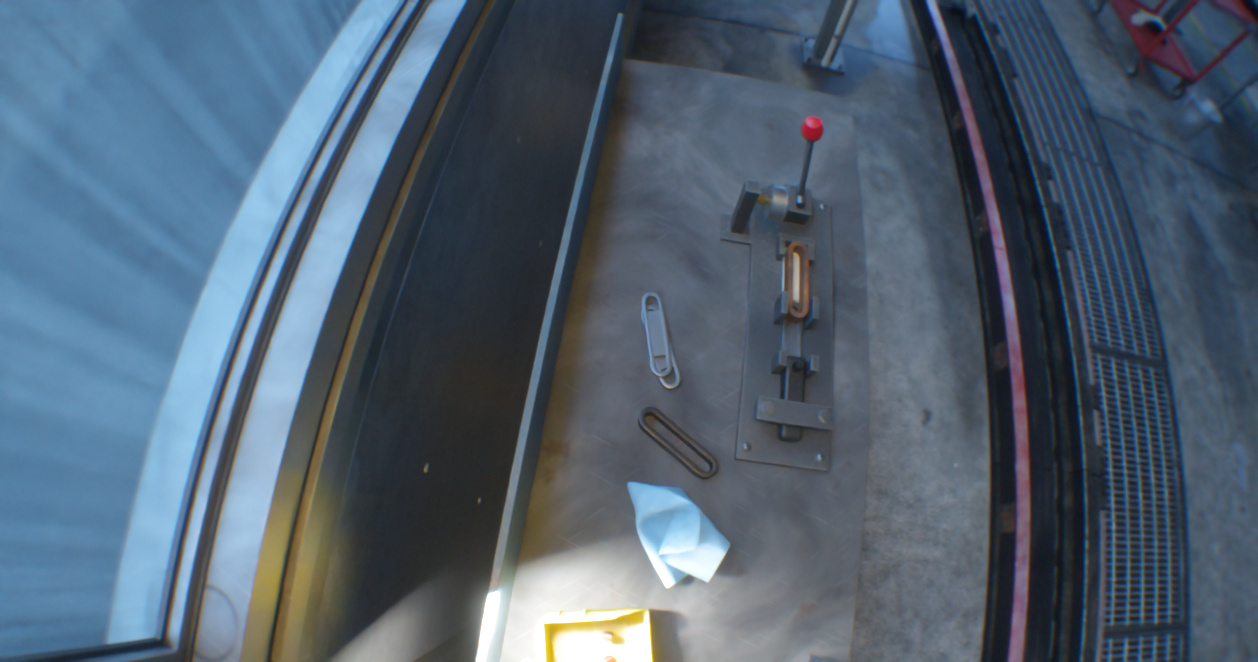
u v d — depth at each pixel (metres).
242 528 0.369
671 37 2.313
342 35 0.641
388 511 0.613
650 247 0.891
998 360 1.700
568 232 0.763
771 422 0.742
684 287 0.866
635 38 2.309
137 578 0.403
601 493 0.760
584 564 0.727
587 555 0.732
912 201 2.004
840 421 0.792
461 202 0.707
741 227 0.871
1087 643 1.315
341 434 0.468
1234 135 2.367
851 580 0.712
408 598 0.707
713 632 0.693
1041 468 1.599
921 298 1.854
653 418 0.796
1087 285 1.901
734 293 0.863
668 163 0.951
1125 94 2.382
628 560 0.729
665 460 0.776
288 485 0.400
